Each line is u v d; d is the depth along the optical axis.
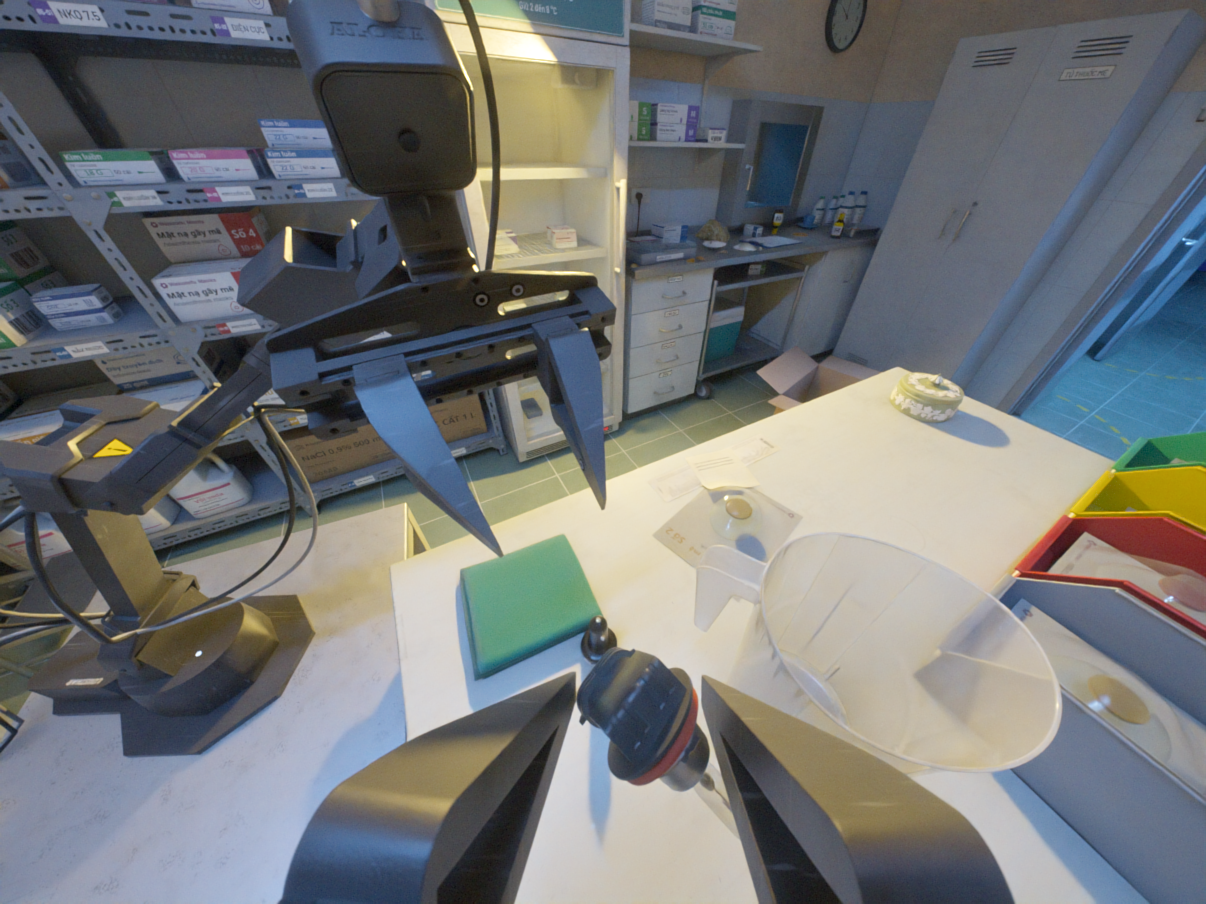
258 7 0.898
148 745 0.443
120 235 1.256
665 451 2.089
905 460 0.706
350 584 0.621
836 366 2.249
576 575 0.495
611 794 0.338
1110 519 0.485
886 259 2.335
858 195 2.724
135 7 0.809
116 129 1.137
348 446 1.646
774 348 2.717
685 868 0.303
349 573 0.636
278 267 0.206
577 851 0.310
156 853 0.381
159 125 1.173
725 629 0.456
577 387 0.158
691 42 1.588
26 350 1.003
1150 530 0.457
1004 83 1.694
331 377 0.148
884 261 2.348
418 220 0.158
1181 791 0.256
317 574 0.633
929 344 2.275
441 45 0.114
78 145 1.118
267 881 0.369
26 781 0.419
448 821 0.053
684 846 0.313
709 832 0.320
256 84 1.224
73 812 0.402
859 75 2.337
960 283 2.058
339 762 0.444
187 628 0.458
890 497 0.631
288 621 0.562
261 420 0.325
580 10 1.060
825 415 0.818
